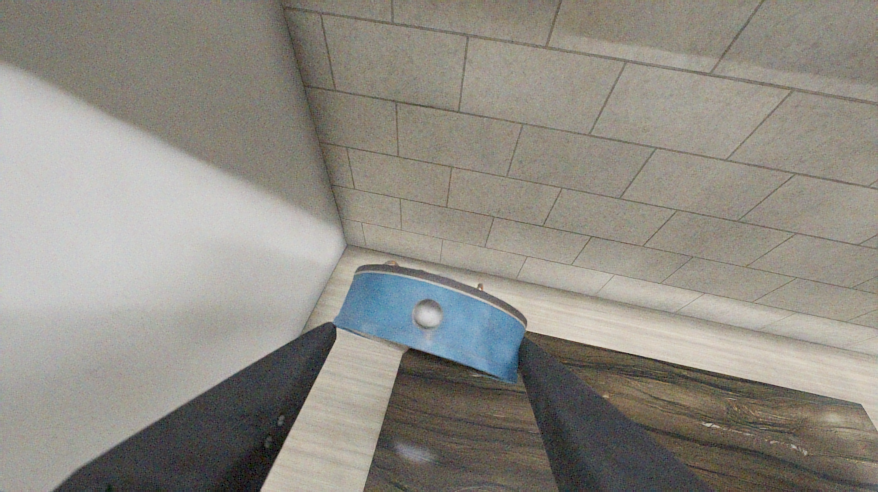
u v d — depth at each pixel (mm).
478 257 546
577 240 463
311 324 493
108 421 216
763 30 240
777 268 425
